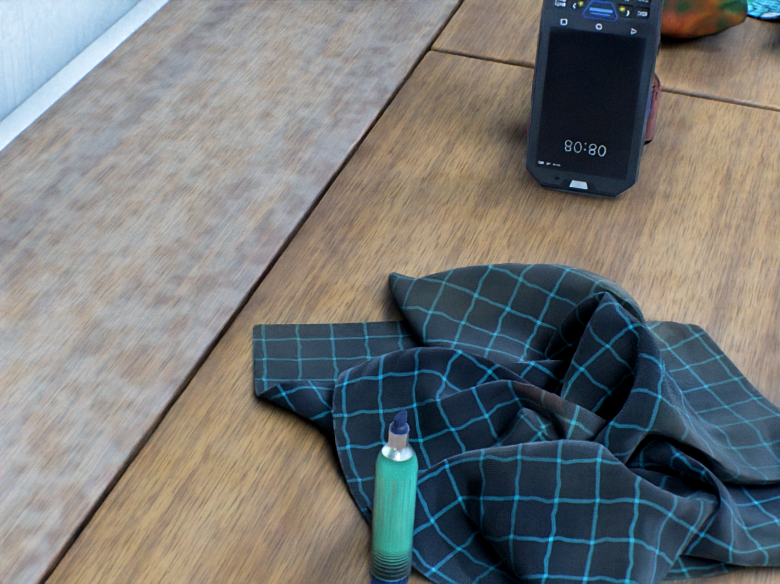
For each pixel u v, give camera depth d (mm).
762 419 814
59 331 856
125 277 902
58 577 702
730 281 930
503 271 858
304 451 782
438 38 1191
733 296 916
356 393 789
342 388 792
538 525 704
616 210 991
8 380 818
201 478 762
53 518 733
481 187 1007
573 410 755
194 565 712
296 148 1038
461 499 737
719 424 810
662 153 1057
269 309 883
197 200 977
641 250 953
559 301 853
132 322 866
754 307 908
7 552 713
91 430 788
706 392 836
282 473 767
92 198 973
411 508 652
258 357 843
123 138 1038
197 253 927
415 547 719
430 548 721
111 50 1147
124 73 1117
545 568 691
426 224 966
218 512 742
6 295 882
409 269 924
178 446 781
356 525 739
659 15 934
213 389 820
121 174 999
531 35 1203
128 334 857
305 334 862
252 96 1097
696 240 966
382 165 1025
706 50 1195
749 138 1080
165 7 1213
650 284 923
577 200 999
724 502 721
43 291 887
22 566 706
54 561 712
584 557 689
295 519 741
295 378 829
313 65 1142
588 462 708
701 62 1177
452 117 1085
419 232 958
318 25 1199
